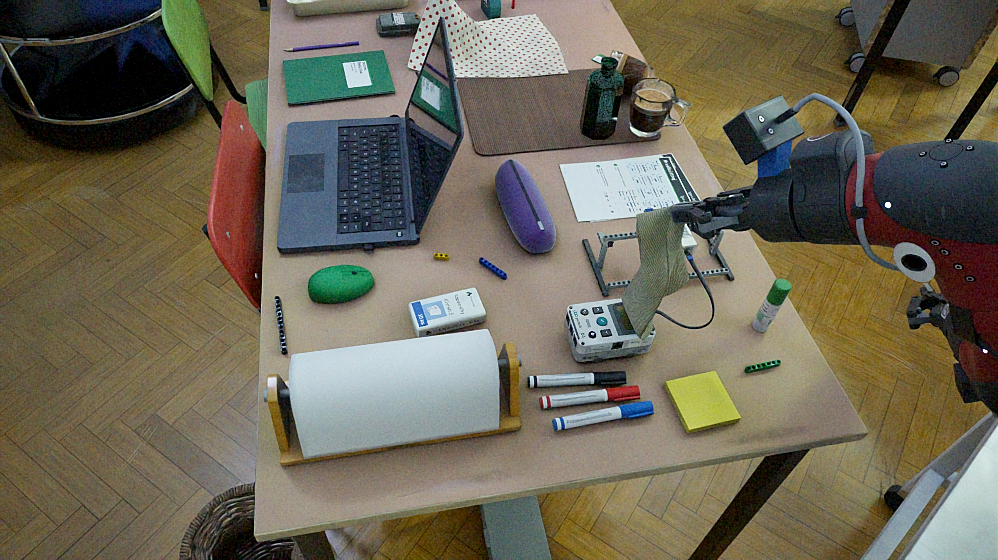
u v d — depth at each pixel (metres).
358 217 1.136
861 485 1.643
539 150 1.286
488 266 1.086
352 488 0.848
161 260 2.021
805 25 3.059
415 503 0.838
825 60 2.876
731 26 3.029
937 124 2.609
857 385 1.828
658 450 0.897
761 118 0.675
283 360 0.965
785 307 1.063
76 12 2.092
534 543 1.463
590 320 0.967
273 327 1.001
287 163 1.216
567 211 1.184
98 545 1.486
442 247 1.118
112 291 1.939
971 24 2.583
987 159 0.533
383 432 0.853
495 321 1.024
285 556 1.474
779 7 3.158
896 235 0.590
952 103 2.705
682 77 2.752
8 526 1.505
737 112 2.611
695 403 0.932
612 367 0.978
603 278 1.087
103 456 1.619
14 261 1.997
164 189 2.218
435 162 1.063
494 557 1.441
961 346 0.796
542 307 1.045
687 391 0.944
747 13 3.110
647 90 1.306
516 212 1.120
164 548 1.487
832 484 1.642
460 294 1.024
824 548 1.541
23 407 1.694
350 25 1.553
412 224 1.132
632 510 1.582
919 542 1.027
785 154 0.691
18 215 2.118
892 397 1.808
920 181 0.558
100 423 1.673
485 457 0.881
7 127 2.391
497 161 1.264
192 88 2.362
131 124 2.259
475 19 1.591
